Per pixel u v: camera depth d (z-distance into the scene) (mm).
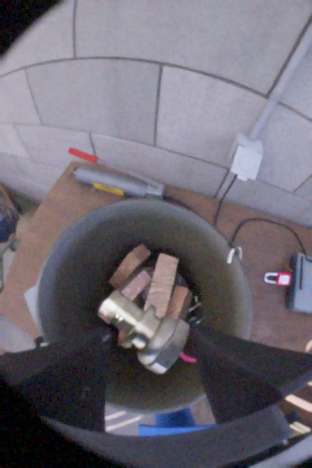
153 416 665
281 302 478
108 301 82
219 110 353
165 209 266
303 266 501
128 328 80
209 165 516
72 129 430
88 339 54
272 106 303
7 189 935
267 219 624
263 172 501
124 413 616
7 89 218
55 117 375
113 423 531
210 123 387
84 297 241
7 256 819
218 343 58
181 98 336
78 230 208
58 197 427
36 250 335
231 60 249
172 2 148
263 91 295
